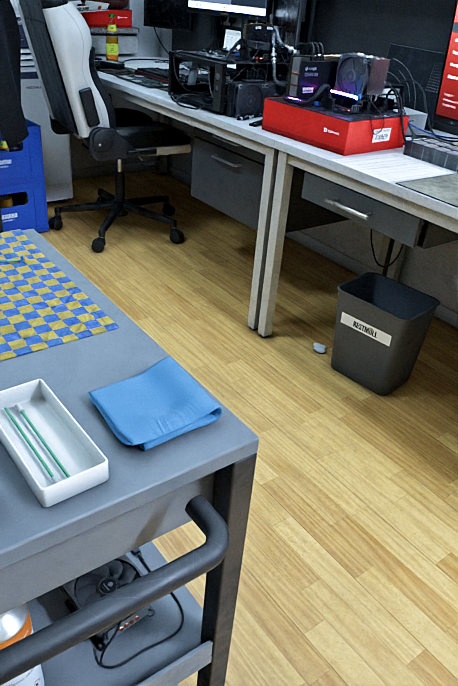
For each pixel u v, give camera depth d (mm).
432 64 2180
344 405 1926
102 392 575
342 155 1765
